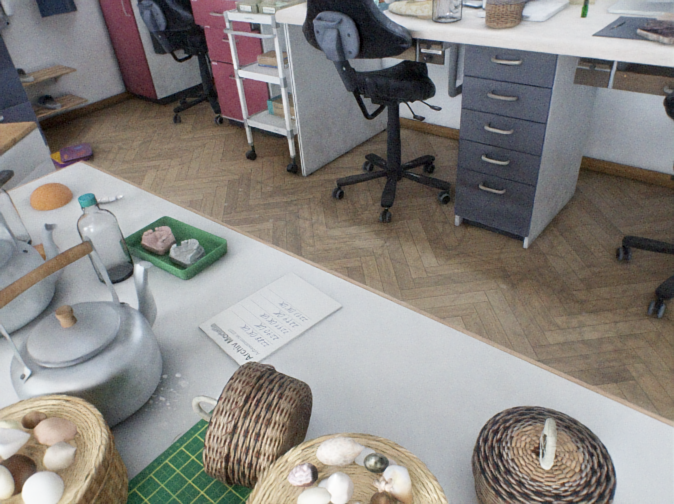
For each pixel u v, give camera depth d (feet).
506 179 7.706
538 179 7.449
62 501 1.853
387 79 8.173
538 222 8.156
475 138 7.692
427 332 2.896
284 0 9.876
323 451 1.847
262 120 10.996
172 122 13.821
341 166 10.968
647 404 5.724
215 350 2.911
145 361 2.516
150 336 2.603
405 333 2.903
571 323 6.797
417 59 7.740
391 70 8.748
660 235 8.175
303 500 1.674
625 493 2.089
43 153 7.088
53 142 13.330
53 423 2.056
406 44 7.084
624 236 7.680
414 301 7.378
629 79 6.083
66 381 2.301
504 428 2.015
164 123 13.808
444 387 2.583
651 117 8.964
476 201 8.233
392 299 3.143
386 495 1.683
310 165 10.645
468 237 8.535
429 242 8.507
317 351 2.845
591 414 2.394
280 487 1.842
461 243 8.415
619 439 2.282
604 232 8.354
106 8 14.030
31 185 4.804
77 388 2.302
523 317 6.954
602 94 8.849
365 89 8.474
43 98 13.403
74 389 2.299
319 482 1.857
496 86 7.094
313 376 2.705
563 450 1.902
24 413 2.202
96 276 3.569
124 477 2.183
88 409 2.166
